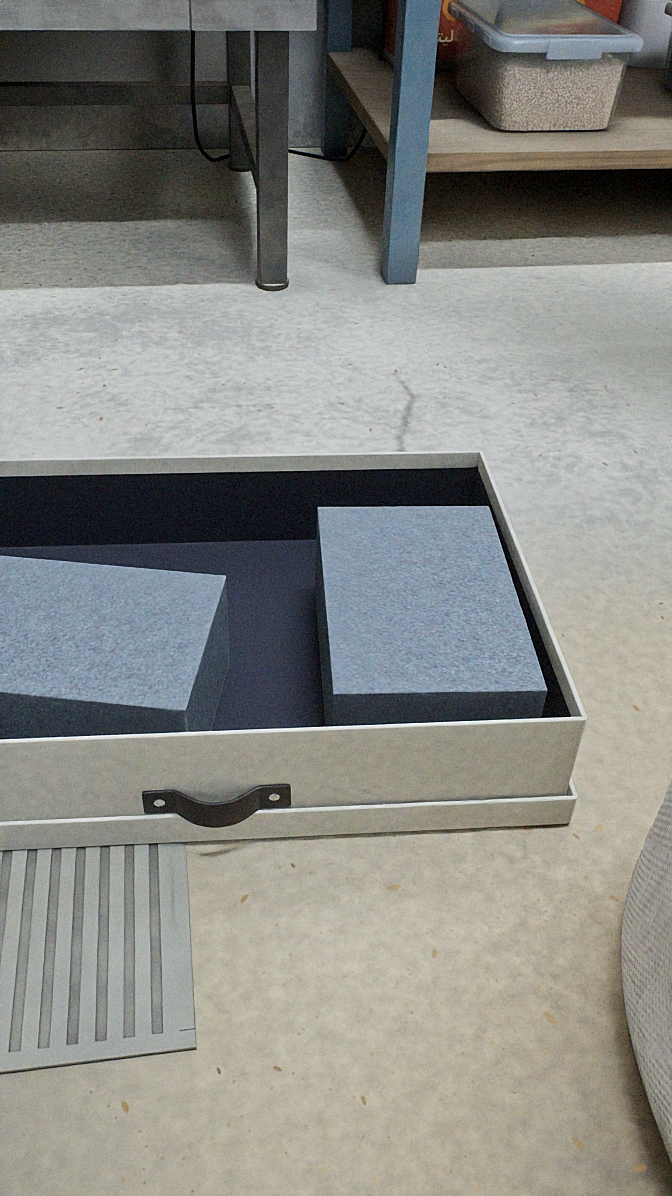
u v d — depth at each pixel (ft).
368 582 2.267
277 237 4.062
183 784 1.957
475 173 5.486
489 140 4.128
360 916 1.932
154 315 3.982
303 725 2.280
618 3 4.956
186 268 4.357
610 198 5.228
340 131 5.561
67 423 3.321
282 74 3.687
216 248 4.544
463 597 2.235
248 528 2.794
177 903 1.933
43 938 1.868
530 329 3.980
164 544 2.801
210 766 1.931
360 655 2.078
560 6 4.521
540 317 4.068
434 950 1.881
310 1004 1.793
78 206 4.911
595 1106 1.670
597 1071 1.715
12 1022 1.749
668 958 1.532
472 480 2.754
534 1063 1.722
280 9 3.402
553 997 1.816
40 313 3.966
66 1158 1.585
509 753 1.976
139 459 2.629
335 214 4.927
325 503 2.762
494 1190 1.567
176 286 4.206
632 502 3.057
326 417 3.399
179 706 1.949
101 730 2.004
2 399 3.431
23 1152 1.590
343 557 2.338
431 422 3.395
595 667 2.488
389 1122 1.641
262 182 3.918
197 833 2.026
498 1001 1.807
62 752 1.874
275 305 4.087
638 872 1.778
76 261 4.380
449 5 4.542
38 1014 1.755
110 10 3.333
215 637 2.207
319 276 4.330
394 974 1.842
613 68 4.111
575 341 3.906
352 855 2.040
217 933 1.896
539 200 5.175
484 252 4.596
